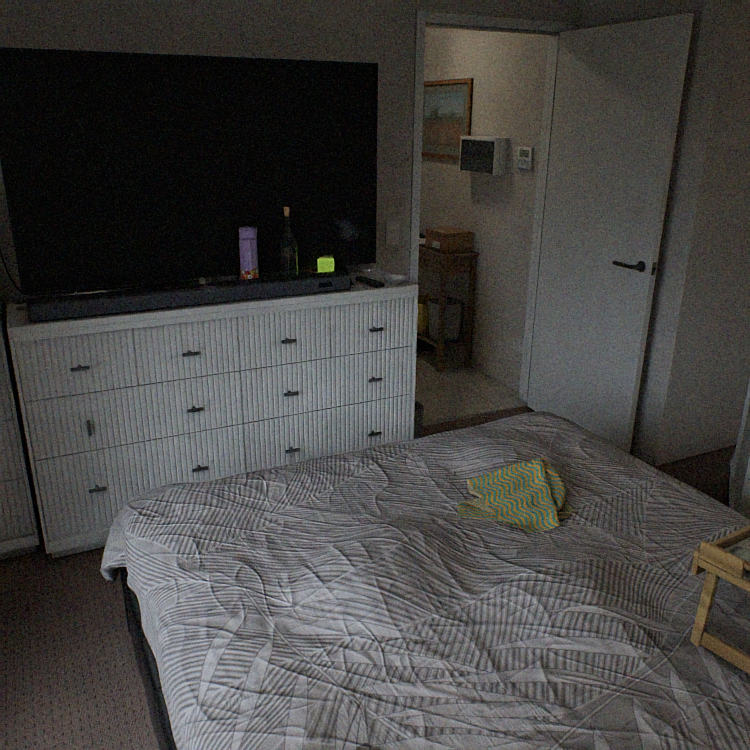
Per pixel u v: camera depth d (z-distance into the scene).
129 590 2.129
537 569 1.639
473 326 4.871
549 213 3.838
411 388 3.246
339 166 2.990
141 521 1.948
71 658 2.284
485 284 4.671
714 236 3.244
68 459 2.652
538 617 1.519
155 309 2.627
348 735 1.267
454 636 1.502
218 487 2.103
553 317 3.924
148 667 1.839
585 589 1.566
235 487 2.100
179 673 1.453
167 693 1.586
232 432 2.915
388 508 2.001
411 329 3.144
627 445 3.541
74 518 2.732
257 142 2.809
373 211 3.123
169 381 2.731
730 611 1.591
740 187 3.220
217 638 1.489
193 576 1.697
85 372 2.581
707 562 1.421
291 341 2.869
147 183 2.677
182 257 2.820
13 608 2.511
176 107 2.639
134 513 1.986
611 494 2.088
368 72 2.919
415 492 2.090
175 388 2.750
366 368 3.104
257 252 2.872
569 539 1.845
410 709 1.326
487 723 1.291
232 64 2.679
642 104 3.152
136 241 2.724
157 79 2.582
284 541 1.845
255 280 2.801
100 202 2.626
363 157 3.025
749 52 2.991
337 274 2.918
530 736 1.263
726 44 2.922
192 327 2.705
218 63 2.656
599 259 3.532
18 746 1.966
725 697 1.350
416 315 3.117
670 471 3.521
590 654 1.435
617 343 3.494
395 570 1.618
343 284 2.928
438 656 1.449
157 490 2.096
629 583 1.660
